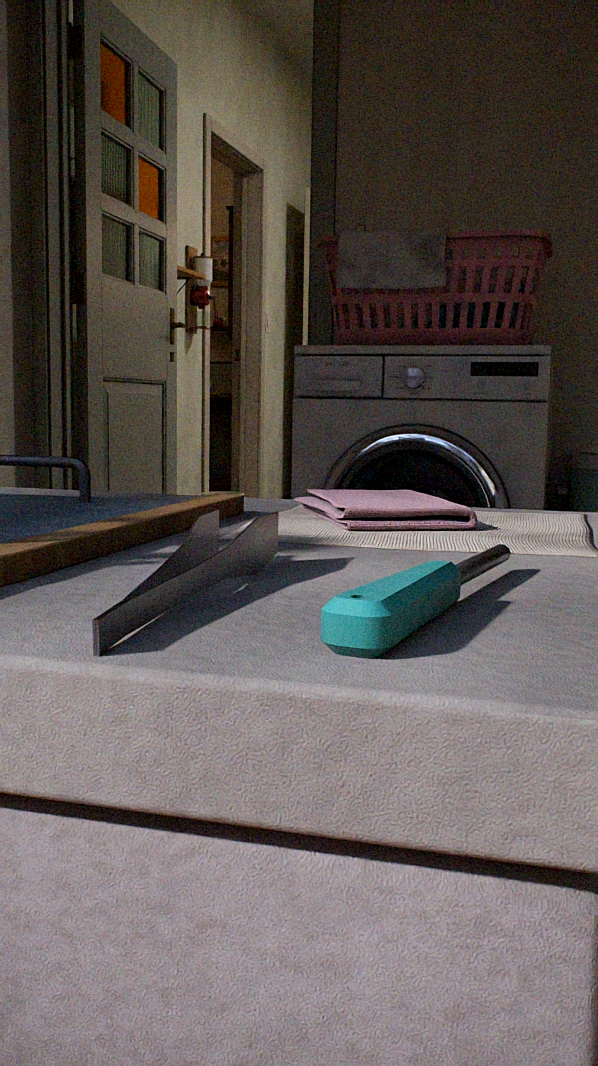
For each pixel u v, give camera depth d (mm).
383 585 404
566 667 366
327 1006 361
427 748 327
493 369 2239
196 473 5066
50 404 3197
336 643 373
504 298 2308
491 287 2783
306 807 341
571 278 2723
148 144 3731
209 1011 375
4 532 675
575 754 314
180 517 725
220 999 373
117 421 3586
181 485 4881
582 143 2674
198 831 375
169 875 373
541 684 343
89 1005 389
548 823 319
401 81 2783
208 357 5096
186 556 521
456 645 397
